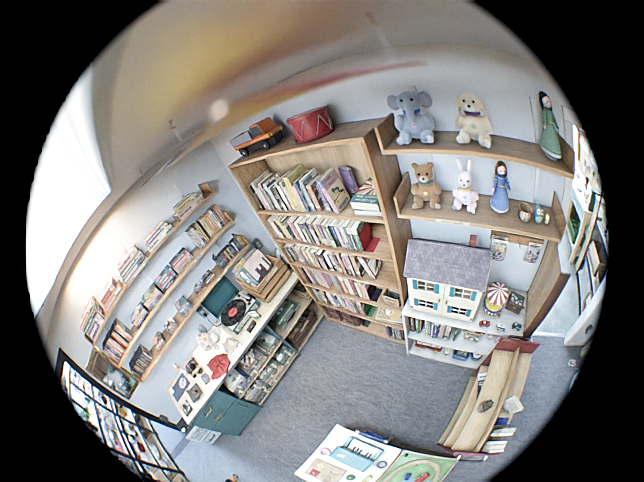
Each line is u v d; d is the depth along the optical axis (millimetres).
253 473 1254
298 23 175
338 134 897
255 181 1430
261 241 2426
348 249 1370
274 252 2523
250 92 868
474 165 808
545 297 606
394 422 1428
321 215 1239
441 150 659
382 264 1518
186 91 265
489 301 1072
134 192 1304
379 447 984
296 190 1231
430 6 101
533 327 725
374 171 849
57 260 268
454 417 1111
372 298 1706
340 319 2372
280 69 562
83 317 814
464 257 942
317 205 1250
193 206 1577
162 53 87
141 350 1310
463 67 492
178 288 1736
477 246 1045
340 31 270
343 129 940
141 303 1358
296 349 2322
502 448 284
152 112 238
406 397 1576
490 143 533
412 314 1336
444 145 674
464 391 1259
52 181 66
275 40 227
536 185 597
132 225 1336
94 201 402
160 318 1591
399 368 1827
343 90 907
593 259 611
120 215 1231
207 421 1378
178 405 1372
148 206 1433
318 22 190
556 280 498
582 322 519
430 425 1249
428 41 453
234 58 235
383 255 1227
